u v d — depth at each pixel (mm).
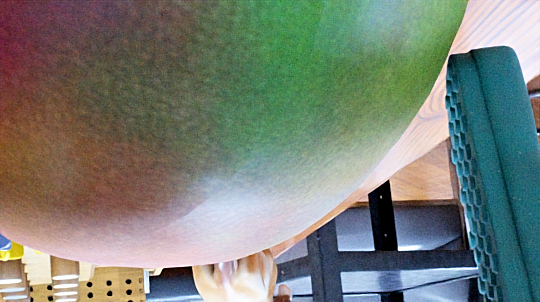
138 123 135
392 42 142
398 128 164
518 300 139
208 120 136
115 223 151
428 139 837
